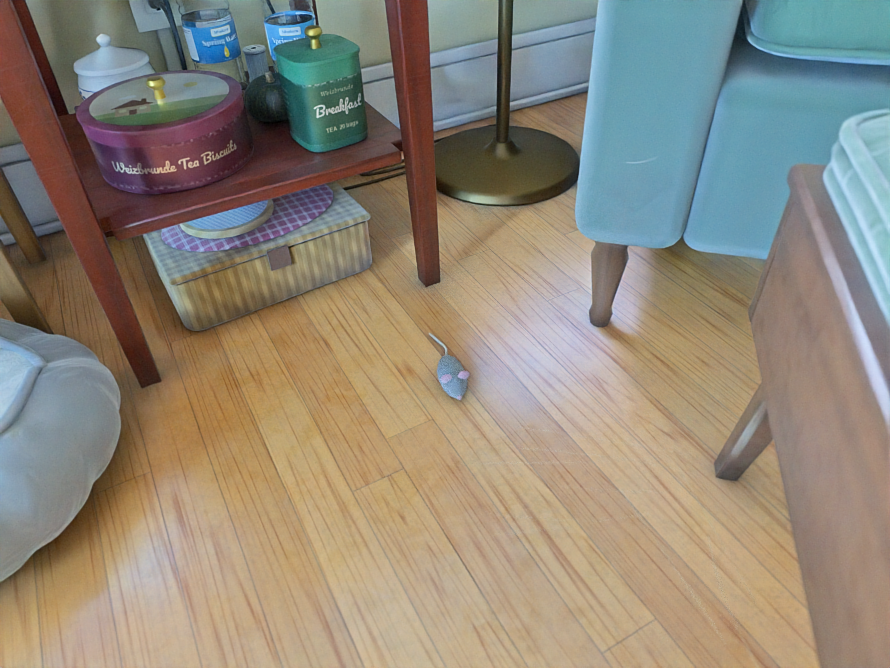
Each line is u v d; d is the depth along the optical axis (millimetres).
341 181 1134
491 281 904
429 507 634
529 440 692
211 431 716
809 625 538
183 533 622
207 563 597
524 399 736
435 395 746
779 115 588
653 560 585
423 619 552
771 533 601
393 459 679
